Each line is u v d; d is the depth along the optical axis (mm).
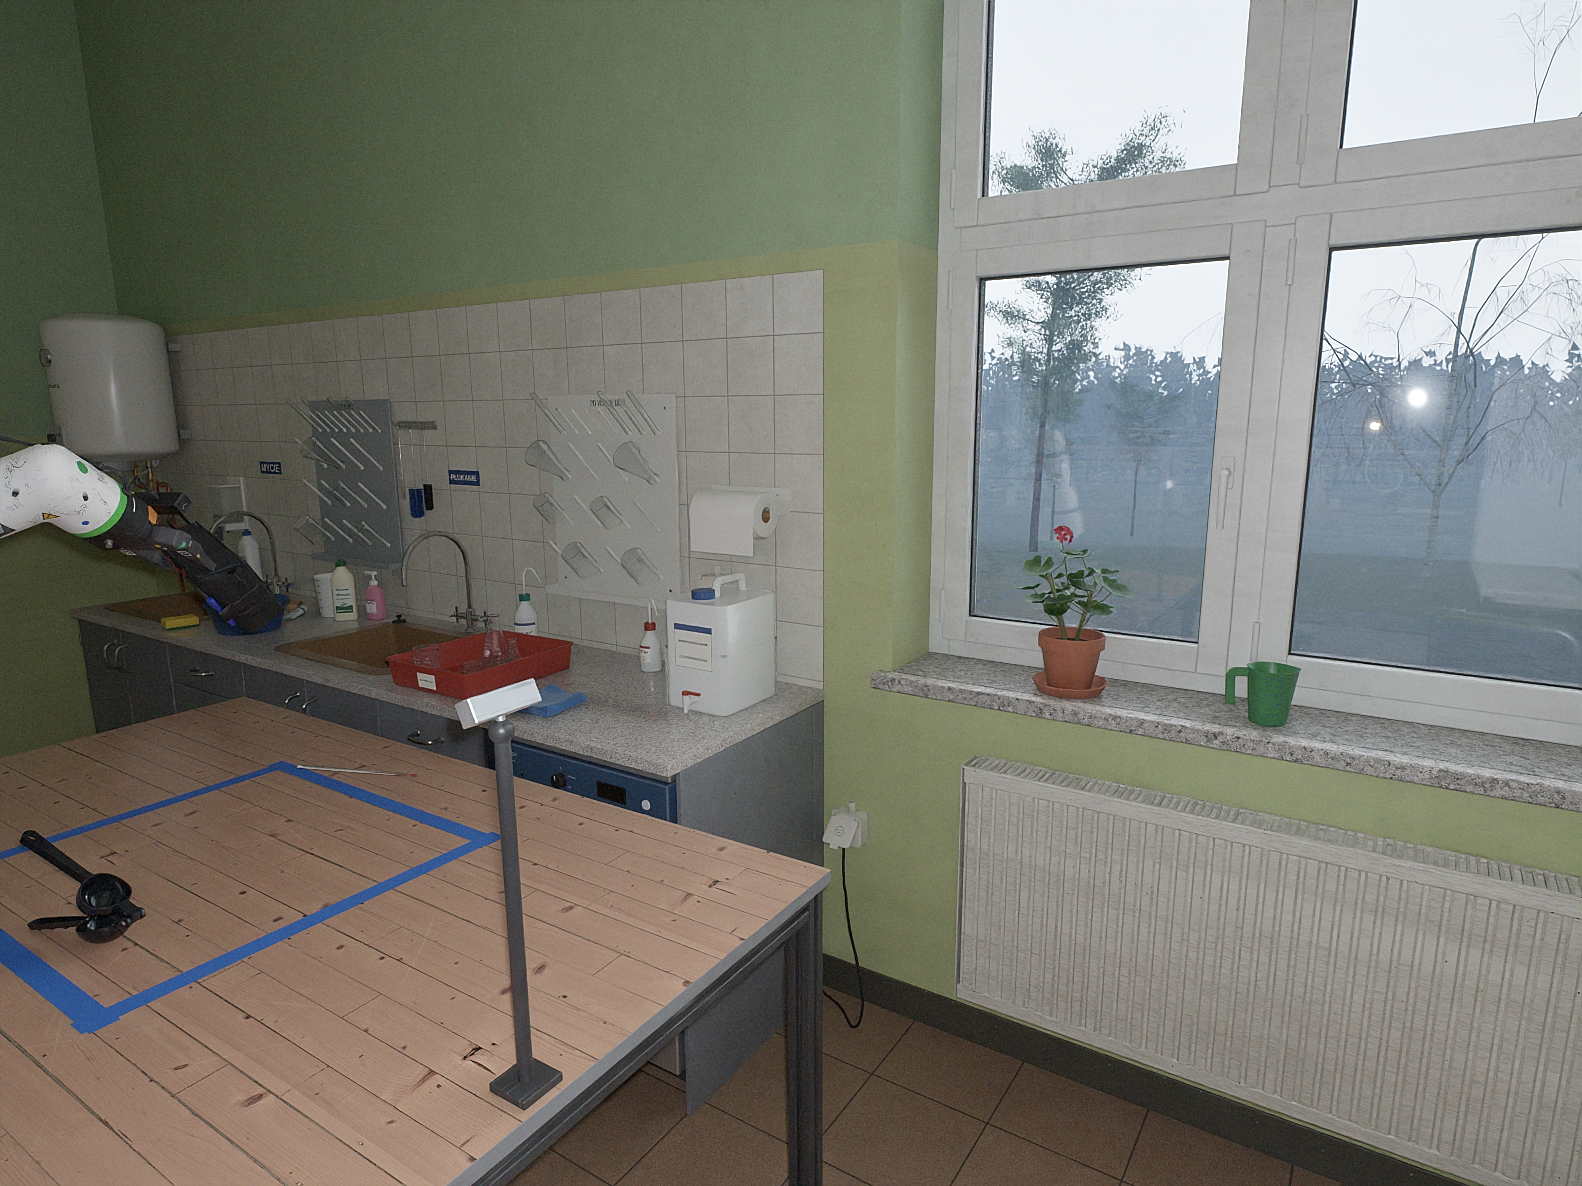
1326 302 1918
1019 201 2194
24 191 3990
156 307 4117
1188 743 1951
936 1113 2175
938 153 2296
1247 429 2015
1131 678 2260
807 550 2445
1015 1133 2113
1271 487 2006
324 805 1881
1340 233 1862
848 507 2360
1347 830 1818
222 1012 1233
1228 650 2116
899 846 2447
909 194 2192
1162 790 2045
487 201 2881
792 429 2408
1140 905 1988
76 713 4345
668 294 2554
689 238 2489
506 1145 1021
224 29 3487
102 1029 1201
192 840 1731
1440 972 1702
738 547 2398
